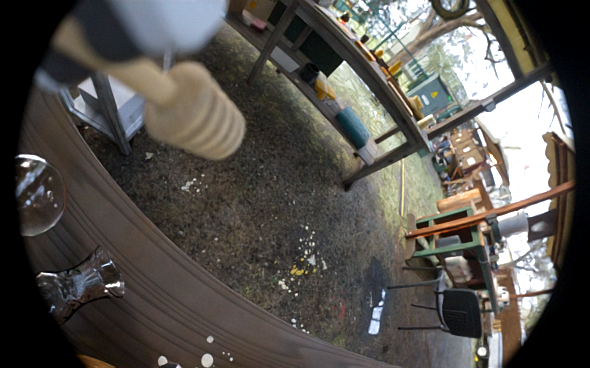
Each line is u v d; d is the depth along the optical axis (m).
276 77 1.645
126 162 0.684
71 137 0.134
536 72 0.497
